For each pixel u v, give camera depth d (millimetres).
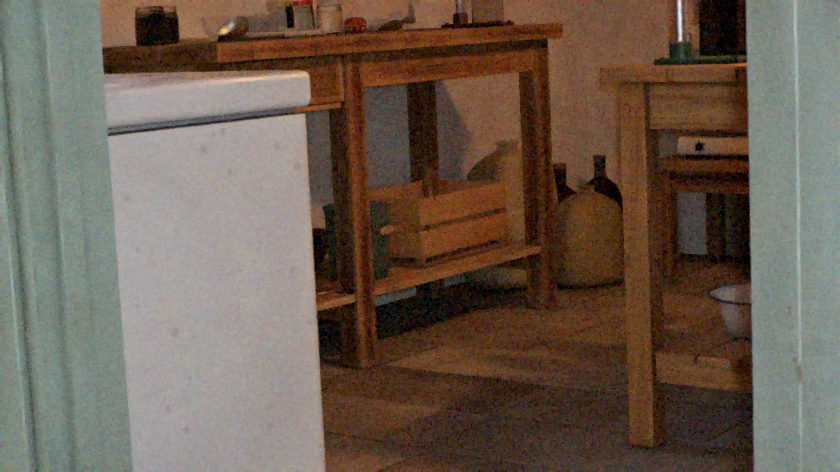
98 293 1776
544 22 5787
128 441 1822
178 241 2169
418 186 4989
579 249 5169
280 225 2333
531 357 4224
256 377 2307
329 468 3267
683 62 3160
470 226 4714
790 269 1014
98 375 1781
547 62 4821
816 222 942
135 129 2124
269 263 2317
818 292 945
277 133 2318
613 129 5972
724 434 3380
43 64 1694
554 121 5872
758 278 1111
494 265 4989
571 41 5940
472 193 4715
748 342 3304
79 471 1753
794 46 976
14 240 1706
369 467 3261
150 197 2124
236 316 2267
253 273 2291
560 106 5900
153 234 2132
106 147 1775
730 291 3462
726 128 3109
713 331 3432
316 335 2411
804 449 998
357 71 4107
